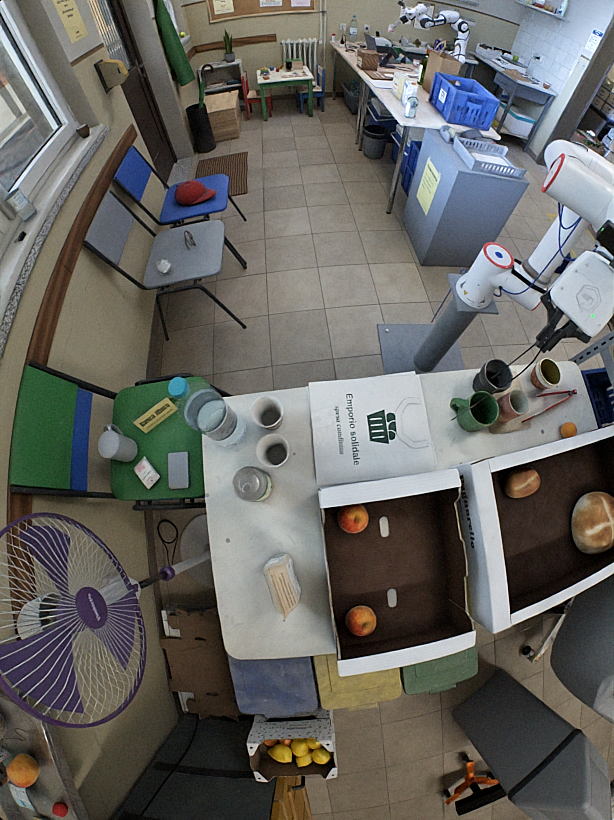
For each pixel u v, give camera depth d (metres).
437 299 1.748
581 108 1.641
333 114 2.576
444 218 1.425
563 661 0.681
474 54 1.866
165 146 2.031
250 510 0.695
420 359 1.524
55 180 0.732
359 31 1.947
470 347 1.654
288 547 0.671
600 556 0.626
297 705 0.794
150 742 0.744
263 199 2.037
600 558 0.615
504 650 1.152
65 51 0.518
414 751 0.988
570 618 0.765
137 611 0.506
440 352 1.369
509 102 1.949
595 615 0.662
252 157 2.252
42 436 0.685
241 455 0.734
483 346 1.658
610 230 0.218
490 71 2.253
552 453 0.602
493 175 1.127
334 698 0.804
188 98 1.989
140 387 1.007
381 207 2.007
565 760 0.465
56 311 0.809
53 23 0.394
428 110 1.323
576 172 0.296
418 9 1.195
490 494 0.579
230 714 0.977
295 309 1.714
